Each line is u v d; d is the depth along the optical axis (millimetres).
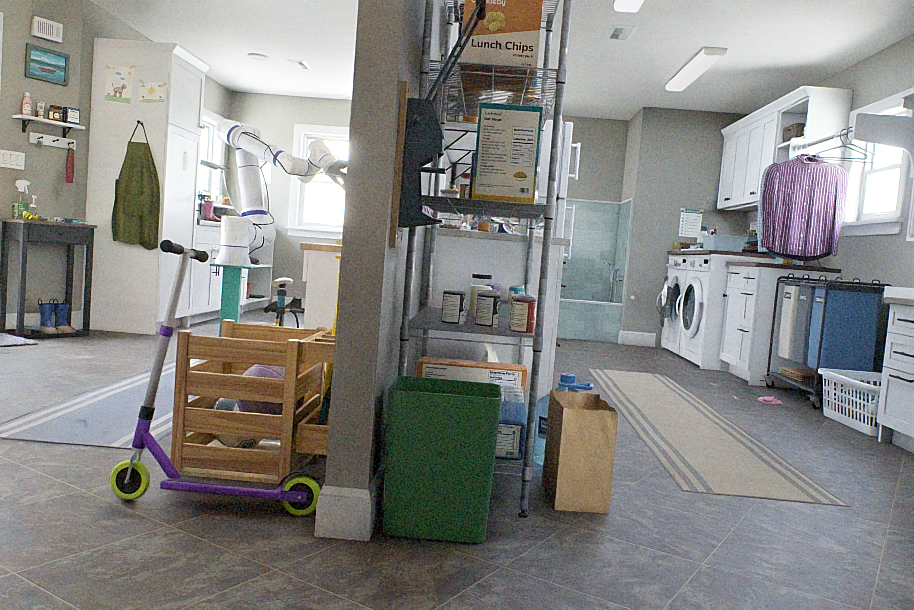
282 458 2349
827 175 5352
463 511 2101
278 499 2202
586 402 2732
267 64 7127
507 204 2413
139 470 2229
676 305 6916
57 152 5404
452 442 2084
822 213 5375
